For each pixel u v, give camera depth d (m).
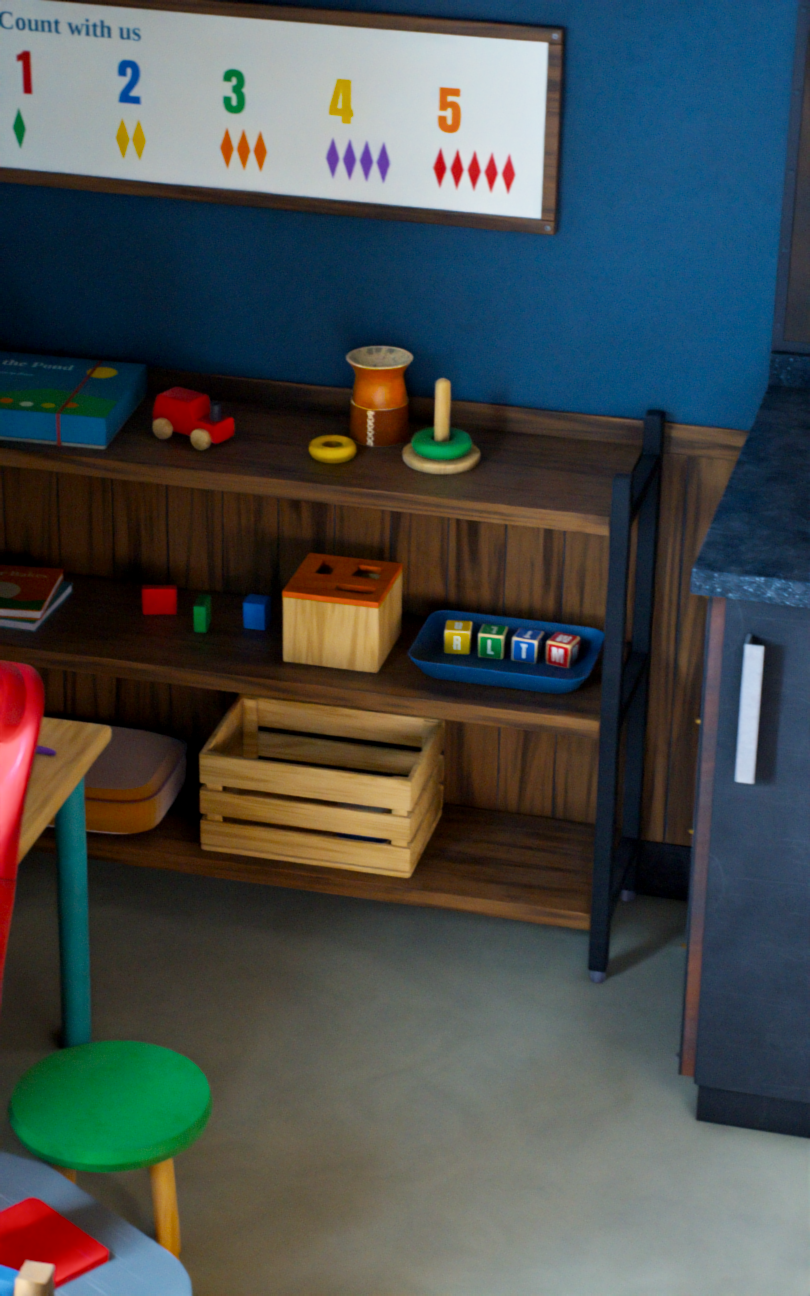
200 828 4.841
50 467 4.598
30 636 4.782
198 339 4.768
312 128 4.566
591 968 4.729
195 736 5.072
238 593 4.937
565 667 4.695
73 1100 3.912
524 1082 4.495
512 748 4.931
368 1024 4.627
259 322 4.730
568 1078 4.506
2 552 5.015
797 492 4.183
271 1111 4.420
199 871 4.838
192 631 4.806
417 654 4.684
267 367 4.759
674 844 4.931
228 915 4.907
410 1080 4.495
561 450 4.627
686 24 4.371
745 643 3.966
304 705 4.943
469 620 4.786
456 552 4.808
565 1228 4.183
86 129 4.657
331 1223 4.185
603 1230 4.180
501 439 4.663
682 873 4.946
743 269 4.500
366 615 4.644
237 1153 4.327
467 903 4.739
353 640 4.667
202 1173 4.284
